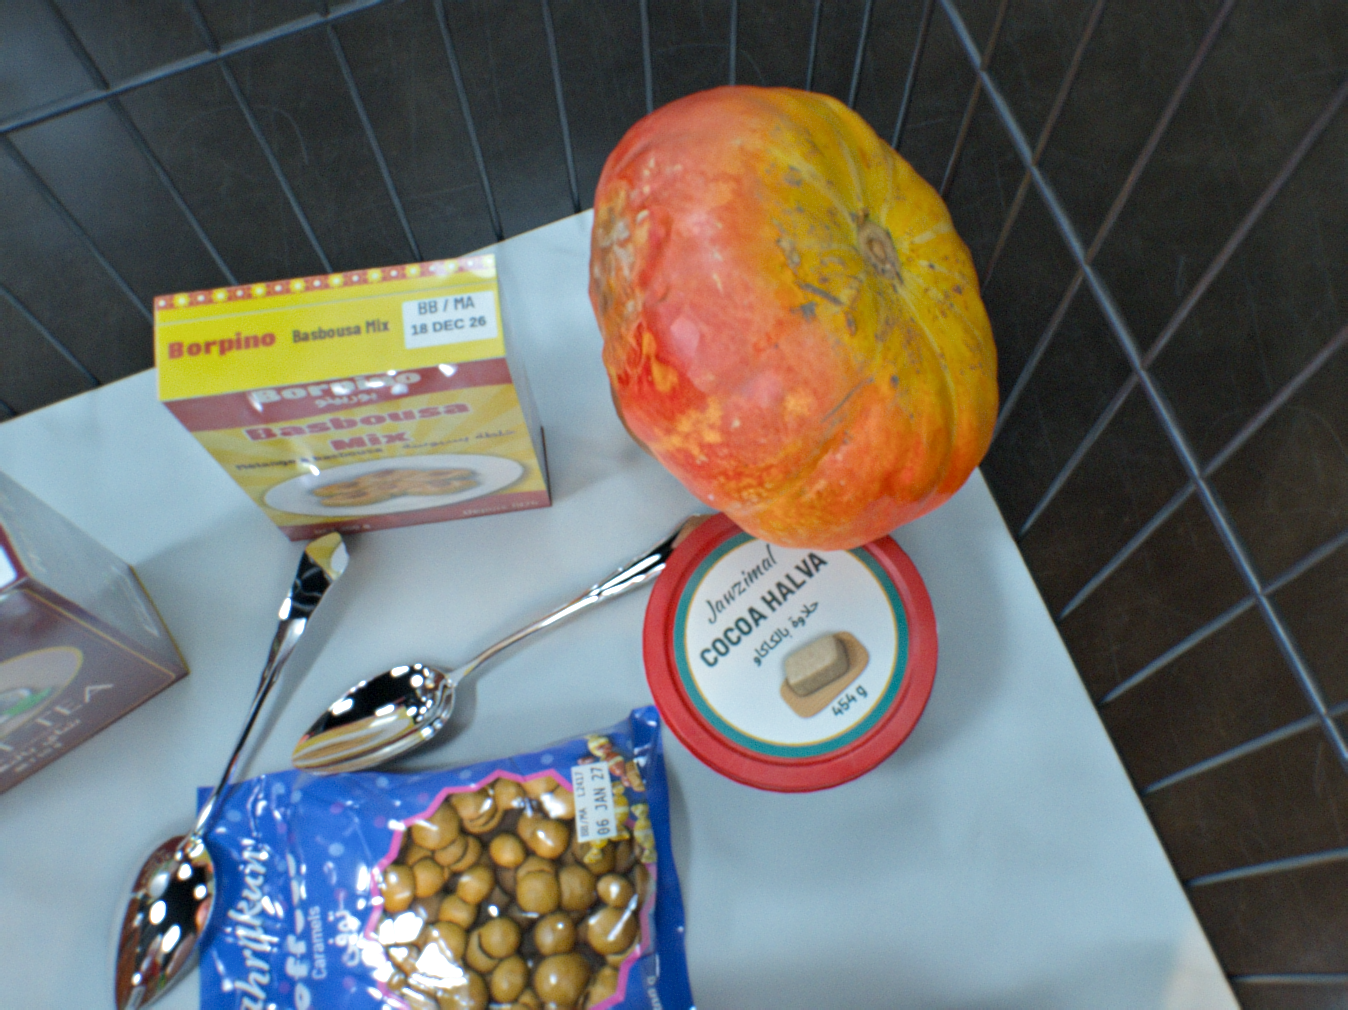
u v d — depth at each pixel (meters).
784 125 0.513
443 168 1.195
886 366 0.499
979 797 0.622
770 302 0.479
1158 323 1.149
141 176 1.193
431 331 0.505
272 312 0.507
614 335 0.506
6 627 0.504
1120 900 0.608
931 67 1.222
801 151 0.510
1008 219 0.538
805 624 0.575
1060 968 0.600
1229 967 0.998
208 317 0.507
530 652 0.642
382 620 0.647
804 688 0.567
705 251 0.483
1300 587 1.081
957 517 0.661
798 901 0.609
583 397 0.680
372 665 0.641
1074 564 1.088
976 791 0.623
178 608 0.649
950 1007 0.596
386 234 1.176
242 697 0.637
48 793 0.624
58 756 0.627
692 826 0.619
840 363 0.487
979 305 0.562
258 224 1.179
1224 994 0.597
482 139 1.203
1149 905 0.608
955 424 0.528
